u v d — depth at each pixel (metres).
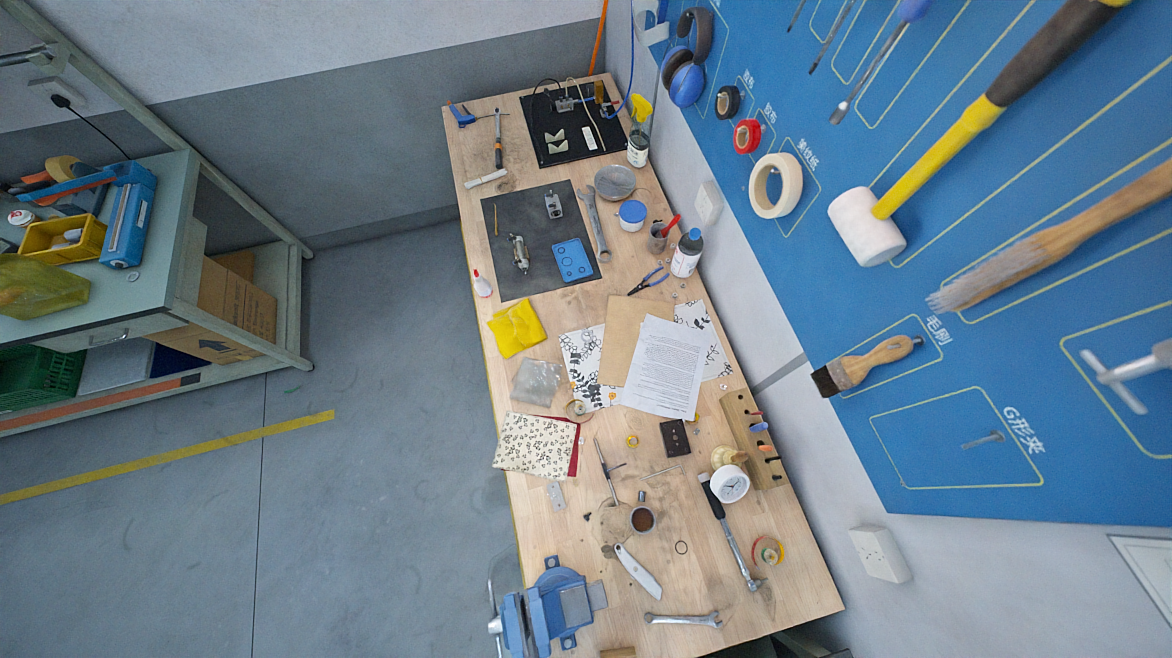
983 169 0.428
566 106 1.576
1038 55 0.332
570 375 1.171
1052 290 0.396
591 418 1.122
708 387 1.148
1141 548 0.403
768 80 0.724
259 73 1.490
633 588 0.962
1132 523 0.381
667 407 1.123
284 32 1.399
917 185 0.463
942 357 0.528
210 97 1.518
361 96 1.655
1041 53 0.330
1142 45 0.305
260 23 1.360
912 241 0.529
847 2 0.534
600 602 0.877
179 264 1.447
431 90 1.707
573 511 1.031
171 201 1.499
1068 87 0.350
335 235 2.297
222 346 1.784
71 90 1.380
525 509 1.036
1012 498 0.485
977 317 0.472
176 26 1.311
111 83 1.364
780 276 0.838
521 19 1.552
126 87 1.424
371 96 1.666
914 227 0.521
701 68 0.914
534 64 1.720
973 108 0.387
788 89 0.681
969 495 0.540
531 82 1.788
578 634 0.930
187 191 1.539
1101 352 0.372
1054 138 0.367
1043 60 0.331
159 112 1.520
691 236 1.116
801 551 0.982
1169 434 0.342
